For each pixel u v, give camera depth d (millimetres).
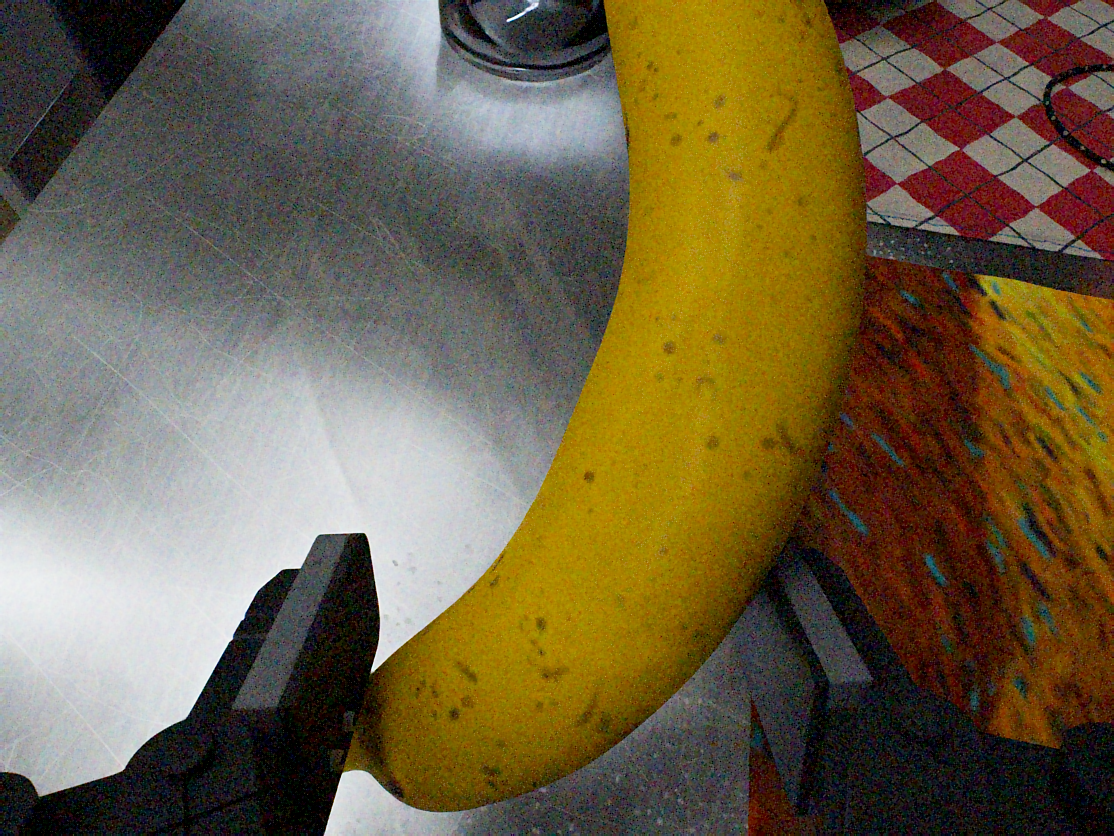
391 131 318
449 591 218
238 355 255
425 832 186
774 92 86
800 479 87
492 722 92
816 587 96
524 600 92
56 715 195
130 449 235
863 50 367
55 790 186
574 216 298
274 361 255
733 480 84
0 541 217
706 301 85
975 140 336
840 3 387
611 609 87
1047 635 220
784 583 97
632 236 98
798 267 84
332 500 230
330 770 92
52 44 1220
